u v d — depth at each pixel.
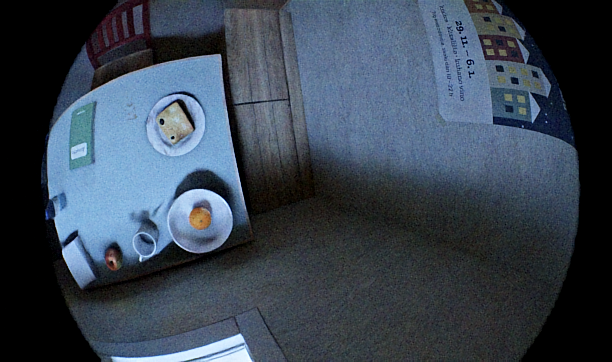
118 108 0.404
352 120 0.799
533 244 0.283
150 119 0.470
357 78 0.703
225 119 0.616
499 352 0.157
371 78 0.648
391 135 0.658
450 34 0.347
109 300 0.386
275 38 0.895
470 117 0.404
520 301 0.237
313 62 0.892
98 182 0.404
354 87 0.732
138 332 0.309
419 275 0.472
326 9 0.685
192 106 0.537
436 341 0.274
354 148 0.837
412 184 0.636
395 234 0.694
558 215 0.195
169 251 0.582
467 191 0.468
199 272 0.603
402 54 0.509
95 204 0.403
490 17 0.200
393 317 0.367
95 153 0.381
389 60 0.558
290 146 1.076
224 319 0.411
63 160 0.274
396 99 0.593
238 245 0.768
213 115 0.591
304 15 0.818
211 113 0.586
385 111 0.647
